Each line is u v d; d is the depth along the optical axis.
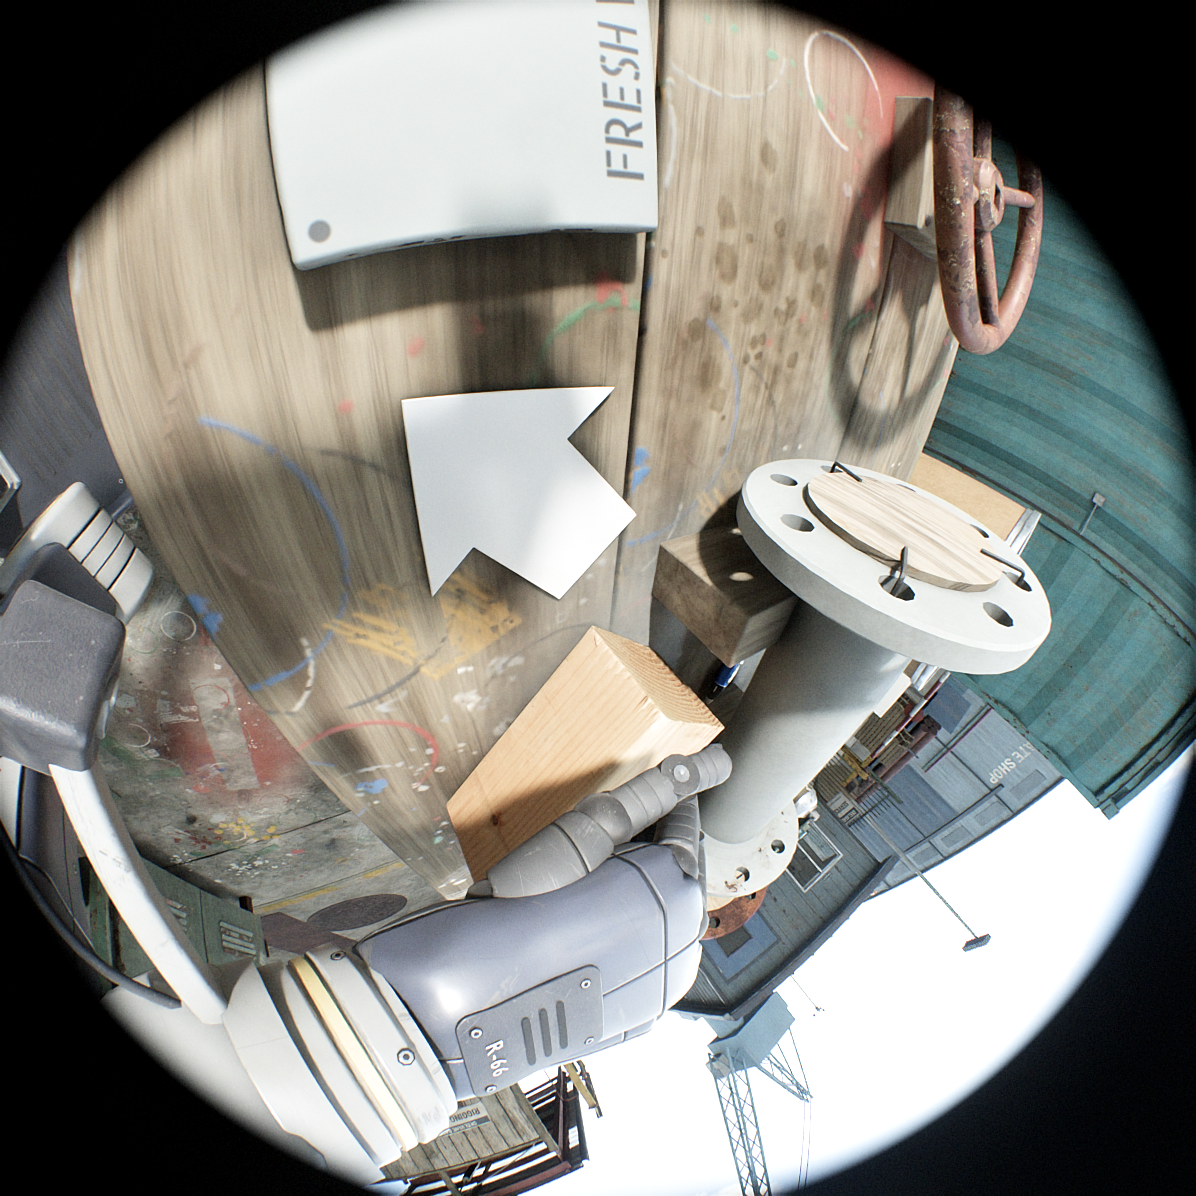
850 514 0.190
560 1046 0.079
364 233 0.093
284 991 0.057
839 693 0.227
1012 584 0.160
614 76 0.085
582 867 0.109
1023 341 1.269
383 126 0.073
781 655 0.257
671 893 0.106
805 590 0.166
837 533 0.181
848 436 0.311
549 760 0.264
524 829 0.260
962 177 0.101
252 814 1.210
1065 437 1.269
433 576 0.195
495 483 0.183
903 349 0.281
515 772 0.281
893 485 0.231
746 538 0.201
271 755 1.113
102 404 0.084
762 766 0.299
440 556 0.191
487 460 0.175
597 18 0.065
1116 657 1.173
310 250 0.088
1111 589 1.181
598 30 0.069
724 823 0.372
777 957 4.382
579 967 0.087
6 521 0.284
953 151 0.093
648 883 0.106
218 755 1.005
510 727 0.298
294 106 0.056
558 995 0.081
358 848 1.670
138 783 0.878
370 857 1.769
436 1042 0.064
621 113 0.096
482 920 0.089
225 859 1.259
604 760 0.237
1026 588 0.164
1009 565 0.163
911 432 0.373
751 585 0.236
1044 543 1.487
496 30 0.061
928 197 0.155
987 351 0.205
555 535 0.219
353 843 1.625
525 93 0.081
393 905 2.277
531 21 0.061
